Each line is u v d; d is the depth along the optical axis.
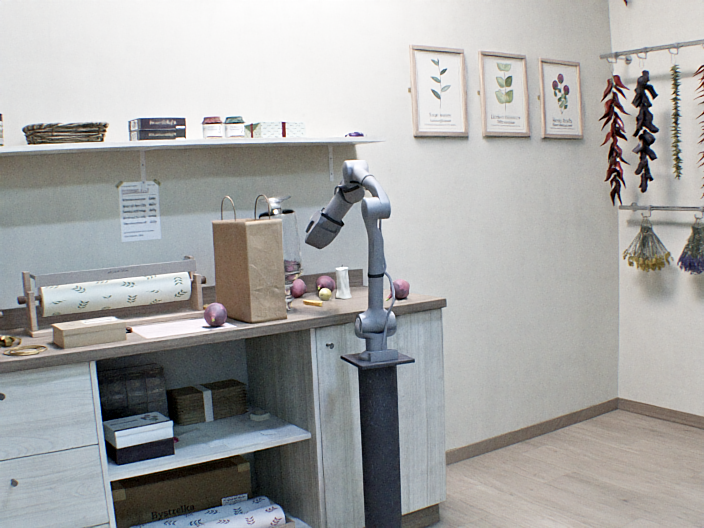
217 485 2.702
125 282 2.491
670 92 3.776
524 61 3.667
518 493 3.186
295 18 2.998
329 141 2.870
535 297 3.831
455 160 3.489
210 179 2.857
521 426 3.847
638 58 3.915
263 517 2.568
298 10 3.003
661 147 3.867
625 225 4.123
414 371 2.772
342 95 3.142
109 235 2.662
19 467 2.033
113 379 2.532
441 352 2.835
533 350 3.851
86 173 2.599
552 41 3.794
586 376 4.099
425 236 3.424
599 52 3.999
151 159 2.726
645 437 3.751
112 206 2.660
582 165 3.966
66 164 2.558
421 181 3.392
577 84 3.897
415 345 2.766
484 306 3.645
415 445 2.800
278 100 2.986
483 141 3.575
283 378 2.722
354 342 2.623
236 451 2.446
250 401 2.977
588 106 3.968
